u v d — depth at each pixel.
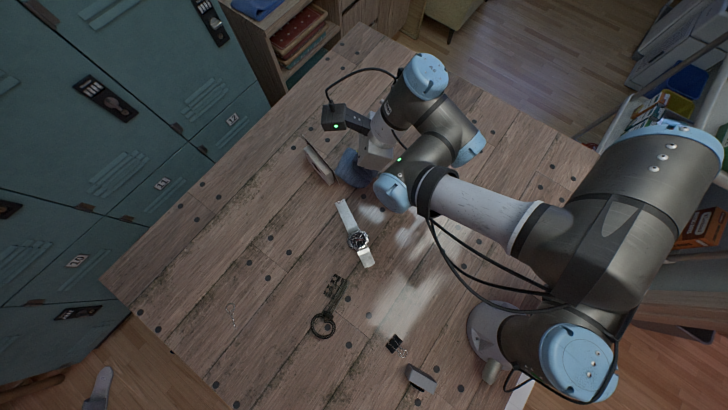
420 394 0.477
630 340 1.315
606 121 1.701
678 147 0.202
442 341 0.503
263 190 0.592
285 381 0.481
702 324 0.872
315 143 0.630
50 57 0.542
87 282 0.947
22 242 0.704
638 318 1.098
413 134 0.640
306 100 0.667
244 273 0.538
